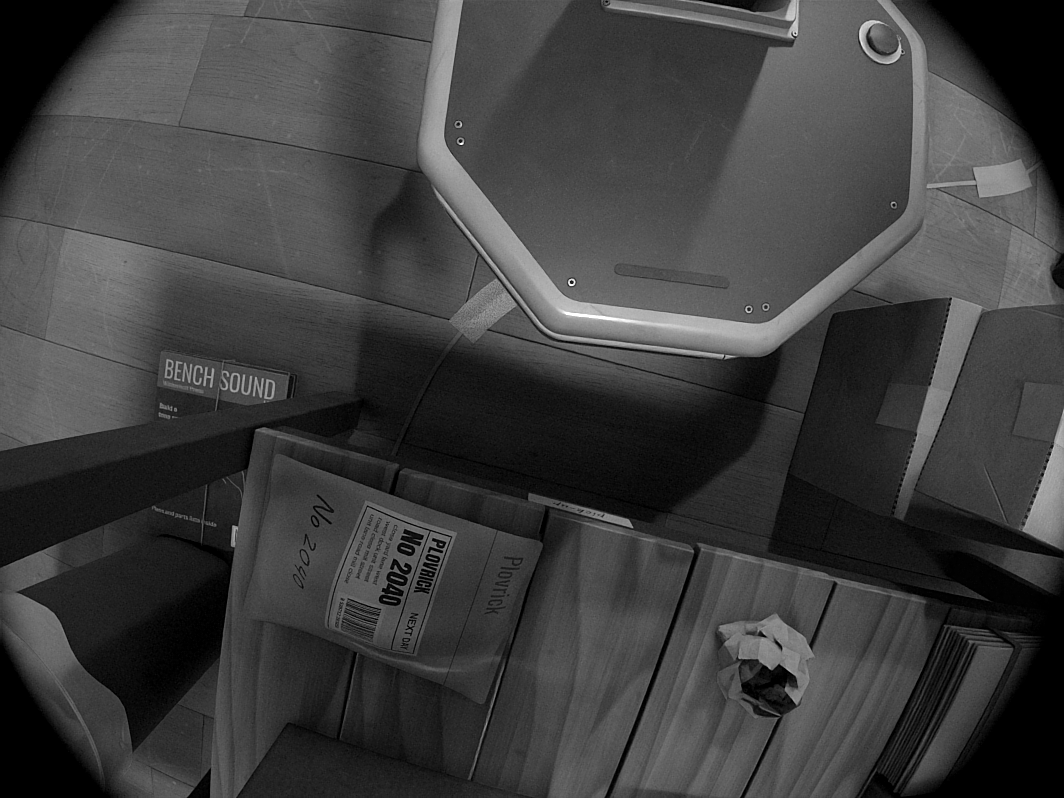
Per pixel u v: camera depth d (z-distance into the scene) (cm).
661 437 70.7
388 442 72.2
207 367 69.2
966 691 37.8
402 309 70.3
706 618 43.0
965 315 45.4
